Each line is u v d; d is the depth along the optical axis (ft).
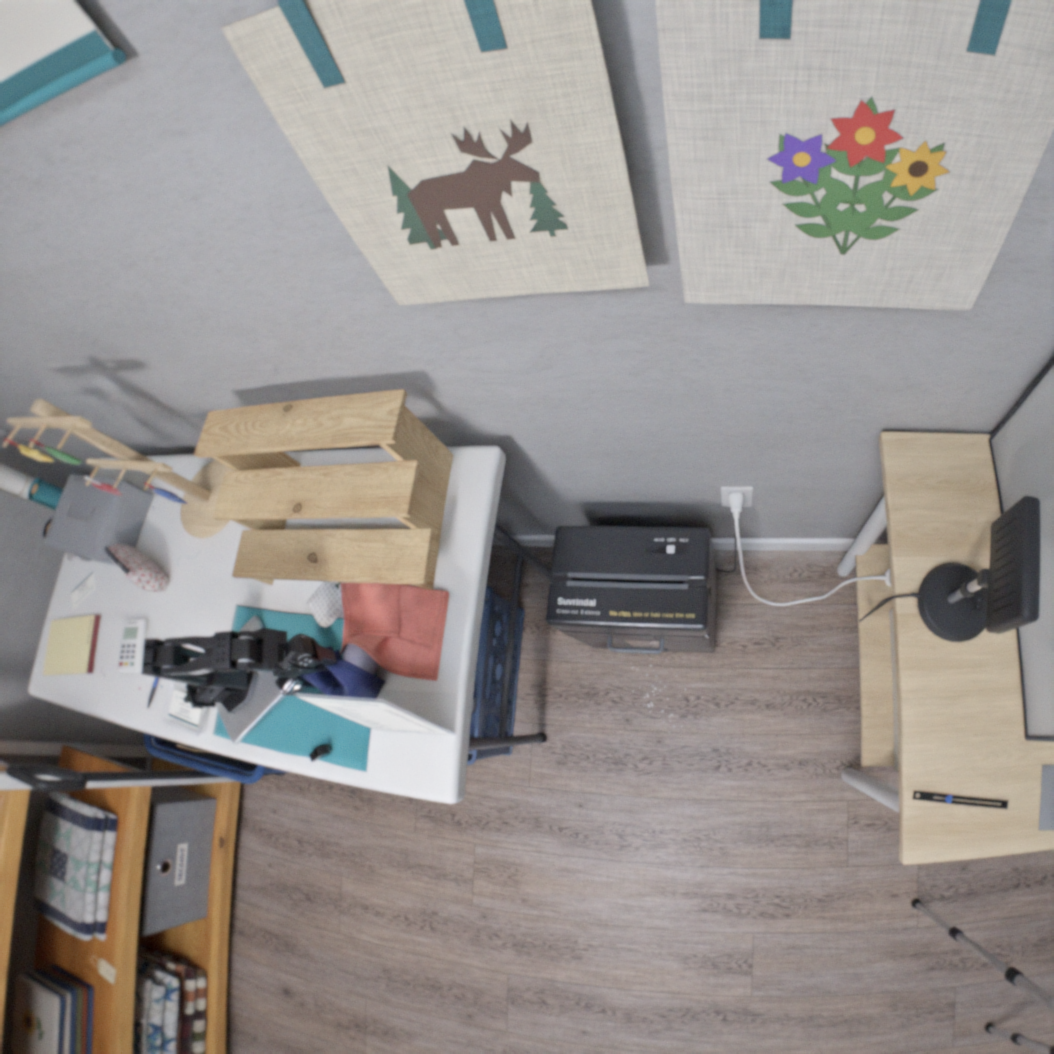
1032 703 2.445
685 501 4.361
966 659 2.642
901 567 2.837
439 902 4.296
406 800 4.656
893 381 2.728
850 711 4.821
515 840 4.514
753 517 4.659
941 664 2.643
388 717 2.310
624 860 4.430
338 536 2.792
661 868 4.394
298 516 2.582
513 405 3.049
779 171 1.336
